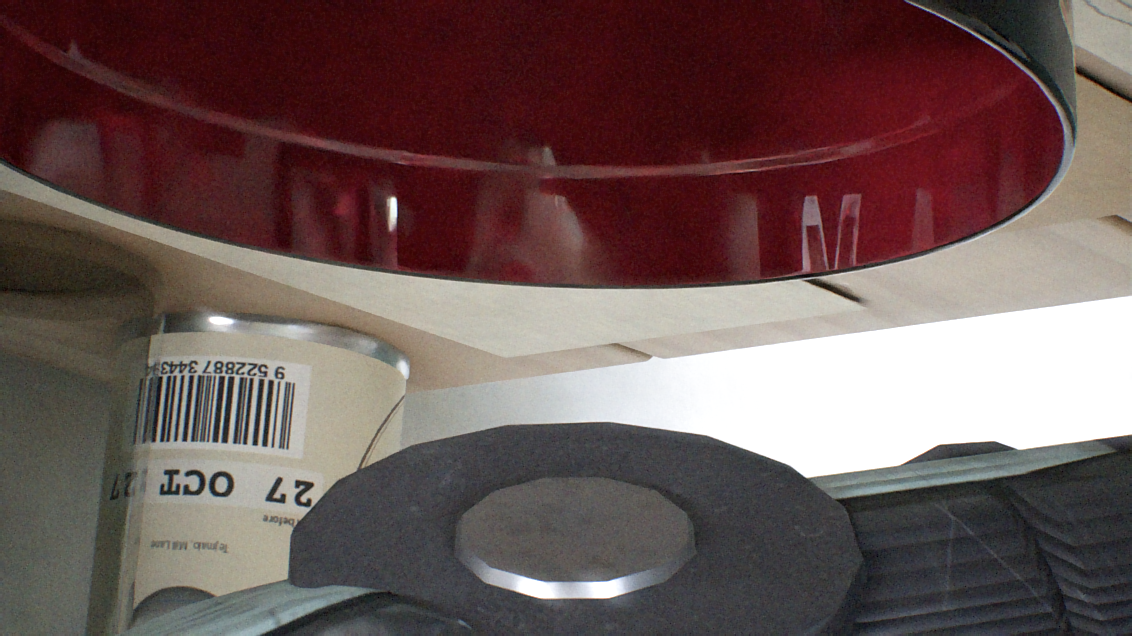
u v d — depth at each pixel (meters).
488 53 0.326
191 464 0.649
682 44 0.322
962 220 0.292
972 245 0.555
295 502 0.649
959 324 1.089
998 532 0.101
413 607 0.094
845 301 0.598
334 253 0.320
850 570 0.097
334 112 0.322
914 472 0.107
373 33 0.324
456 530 0.100
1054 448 0.109
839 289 0.595
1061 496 0.103
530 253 0.323
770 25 0.317
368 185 0.323
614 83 0.325
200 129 0.314
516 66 0.326
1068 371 1.149
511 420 0.886
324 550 0.098
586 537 0.099
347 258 0.320
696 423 0.957
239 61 0.316
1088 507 0.102
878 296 0.598
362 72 0.323
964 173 0.293
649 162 0.322
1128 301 1.194
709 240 0.318
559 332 0.643
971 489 0.104
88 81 0.302
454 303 0.621
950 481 0.105
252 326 0.655
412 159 0.324
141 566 0.647
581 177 0.325
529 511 0.100
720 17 0.320
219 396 0.652
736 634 0.093
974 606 0.098
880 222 0.304
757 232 0.315
